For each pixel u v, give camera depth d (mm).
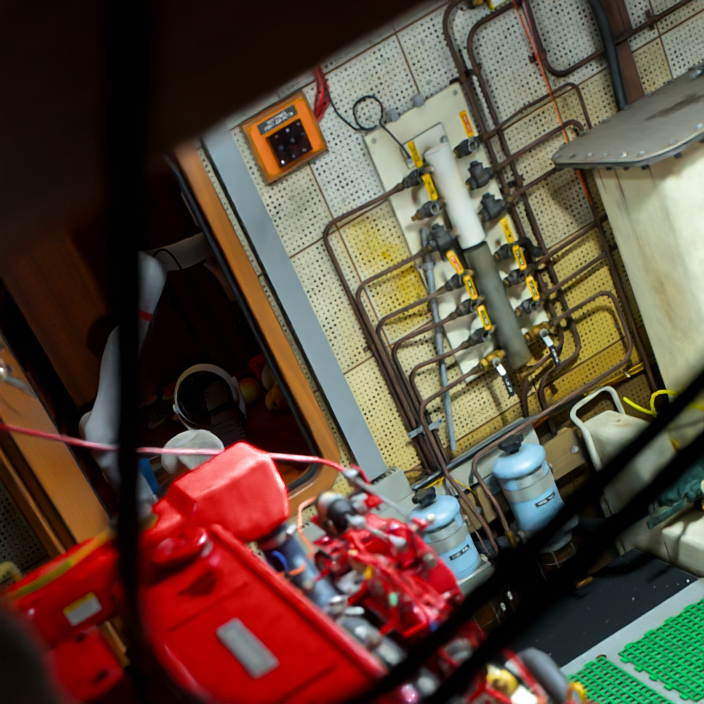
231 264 2864
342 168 2883
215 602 1621
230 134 2743
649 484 582
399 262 2930
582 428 3155
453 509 3030
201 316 3936
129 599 533
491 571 621
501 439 3137
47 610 1841
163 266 3229
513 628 578
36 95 511
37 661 552
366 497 2013
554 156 2854
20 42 503
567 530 603
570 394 3159
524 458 3051
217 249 2872
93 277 3757
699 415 3017
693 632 2906
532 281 2970
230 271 2893
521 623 575
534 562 603
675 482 569
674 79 2941
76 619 1859
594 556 574
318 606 1889
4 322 3848
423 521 1863
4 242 526
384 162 2891
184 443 3328
